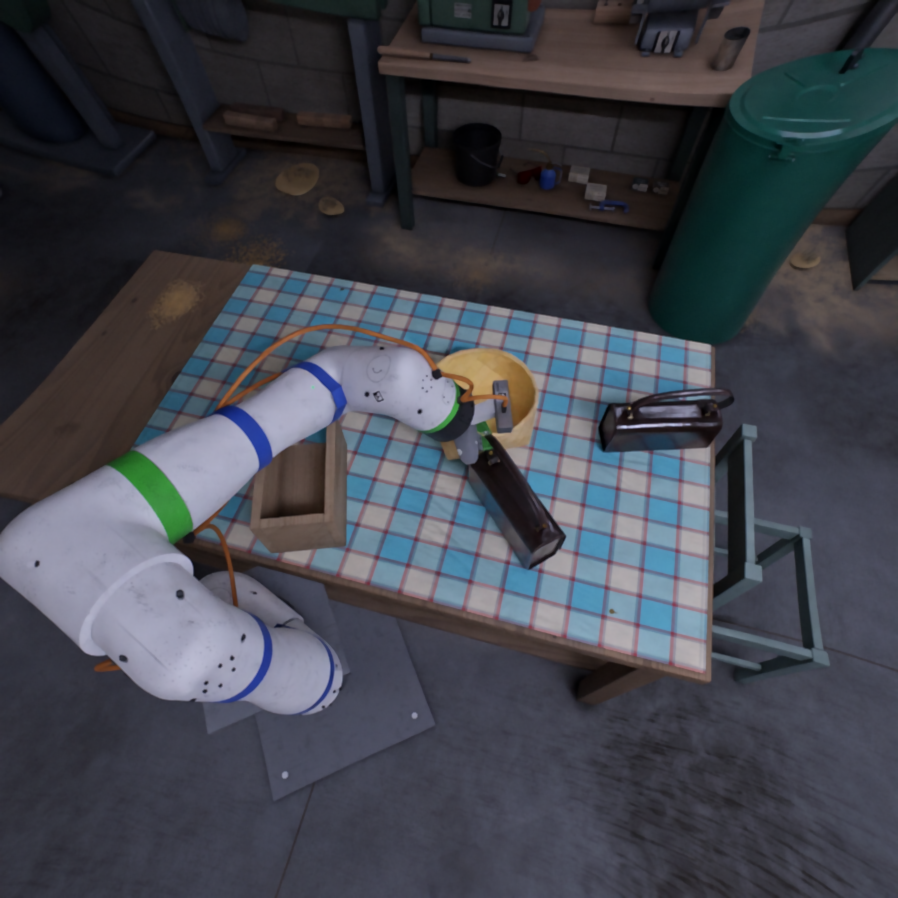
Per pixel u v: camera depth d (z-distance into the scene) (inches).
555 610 38.96
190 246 112.82
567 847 58.32
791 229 75.13
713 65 80.58
